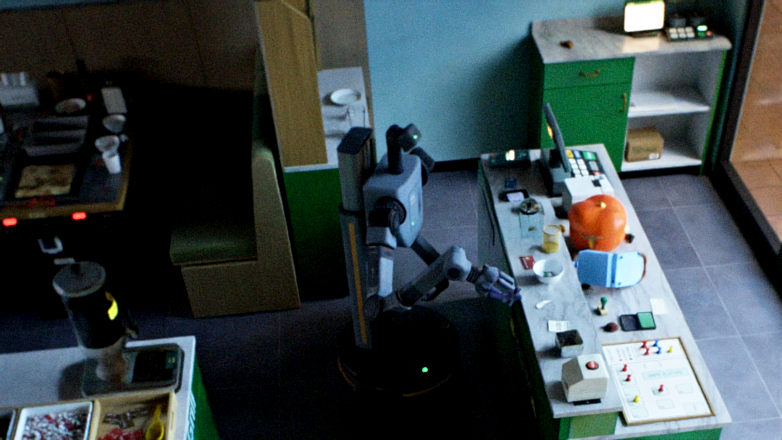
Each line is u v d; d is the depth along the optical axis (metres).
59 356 3.597
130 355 3.525
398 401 4.387
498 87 5.619
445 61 5.460
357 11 5.169
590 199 3.848
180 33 5.132
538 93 5.382
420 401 4.402
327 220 4.750
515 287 3.760
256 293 4.943
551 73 5.240
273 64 4.136
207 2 5.032
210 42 5.188
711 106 5.551
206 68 5.289
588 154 4.373
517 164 4.366
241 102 5.460
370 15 5.213
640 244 3.954
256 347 4.853
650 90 5.715
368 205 3.770
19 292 5.210
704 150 5.752
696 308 5.001
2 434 3.251
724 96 5.548
